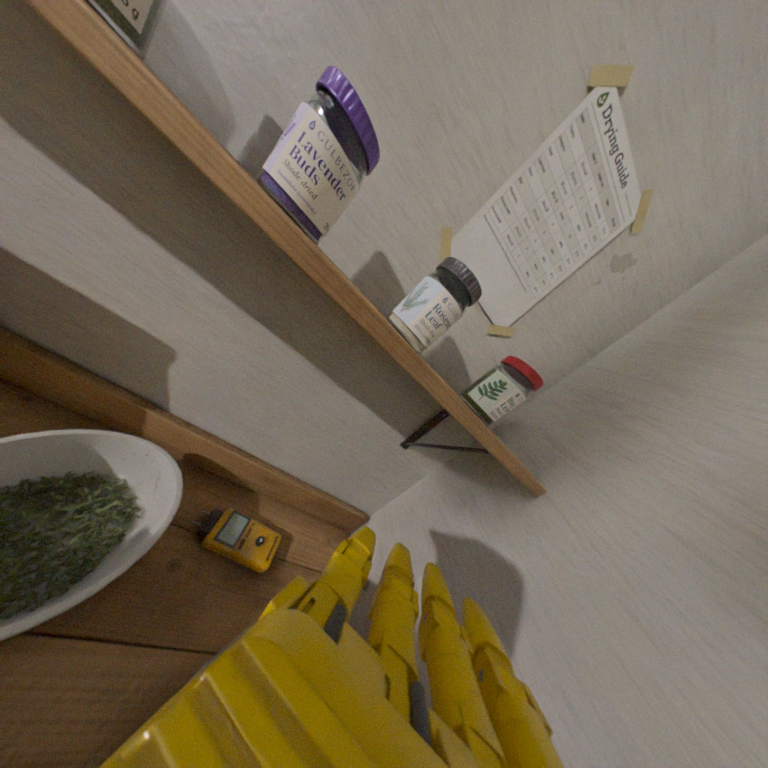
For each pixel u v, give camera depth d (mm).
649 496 285
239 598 371
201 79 240
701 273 398
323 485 564
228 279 331
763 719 171
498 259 350
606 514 302
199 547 379
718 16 255
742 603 204
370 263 339
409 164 290
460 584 373
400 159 286
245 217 299
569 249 354
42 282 310
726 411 284
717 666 194
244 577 395
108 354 364
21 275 304
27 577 239
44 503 286
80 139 252
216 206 291
